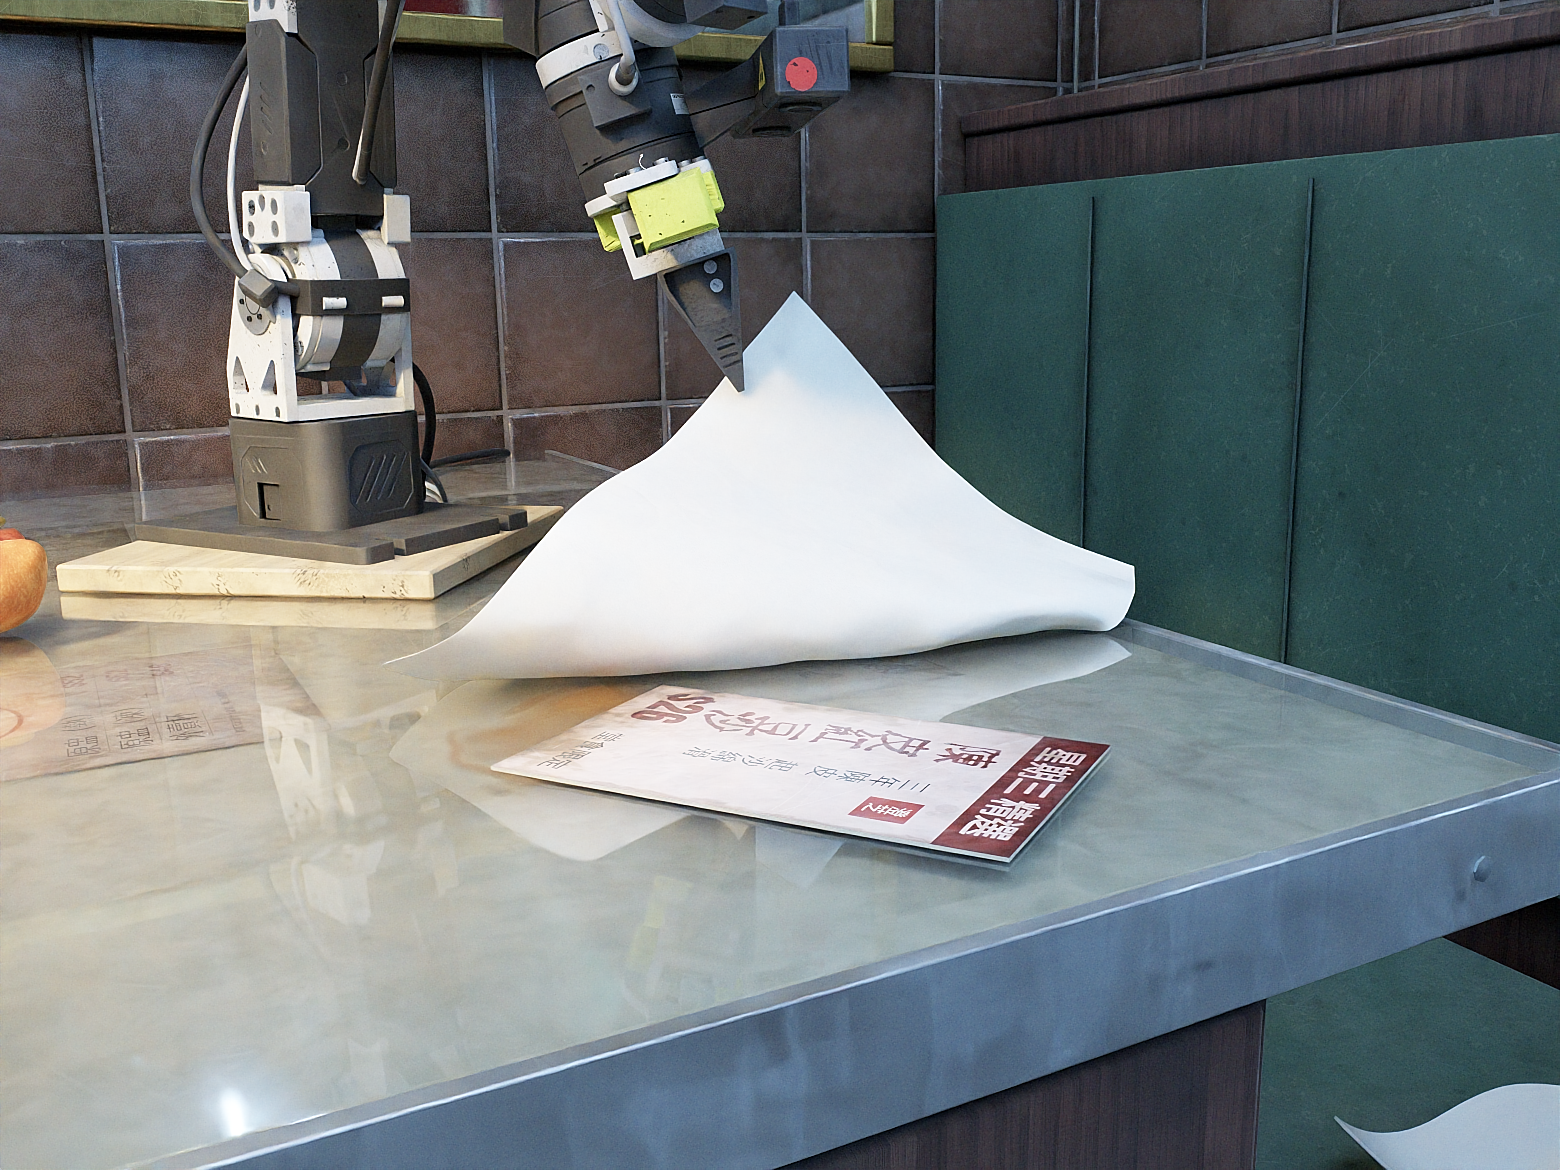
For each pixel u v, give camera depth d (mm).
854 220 1403
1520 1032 847
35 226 1068
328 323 726
